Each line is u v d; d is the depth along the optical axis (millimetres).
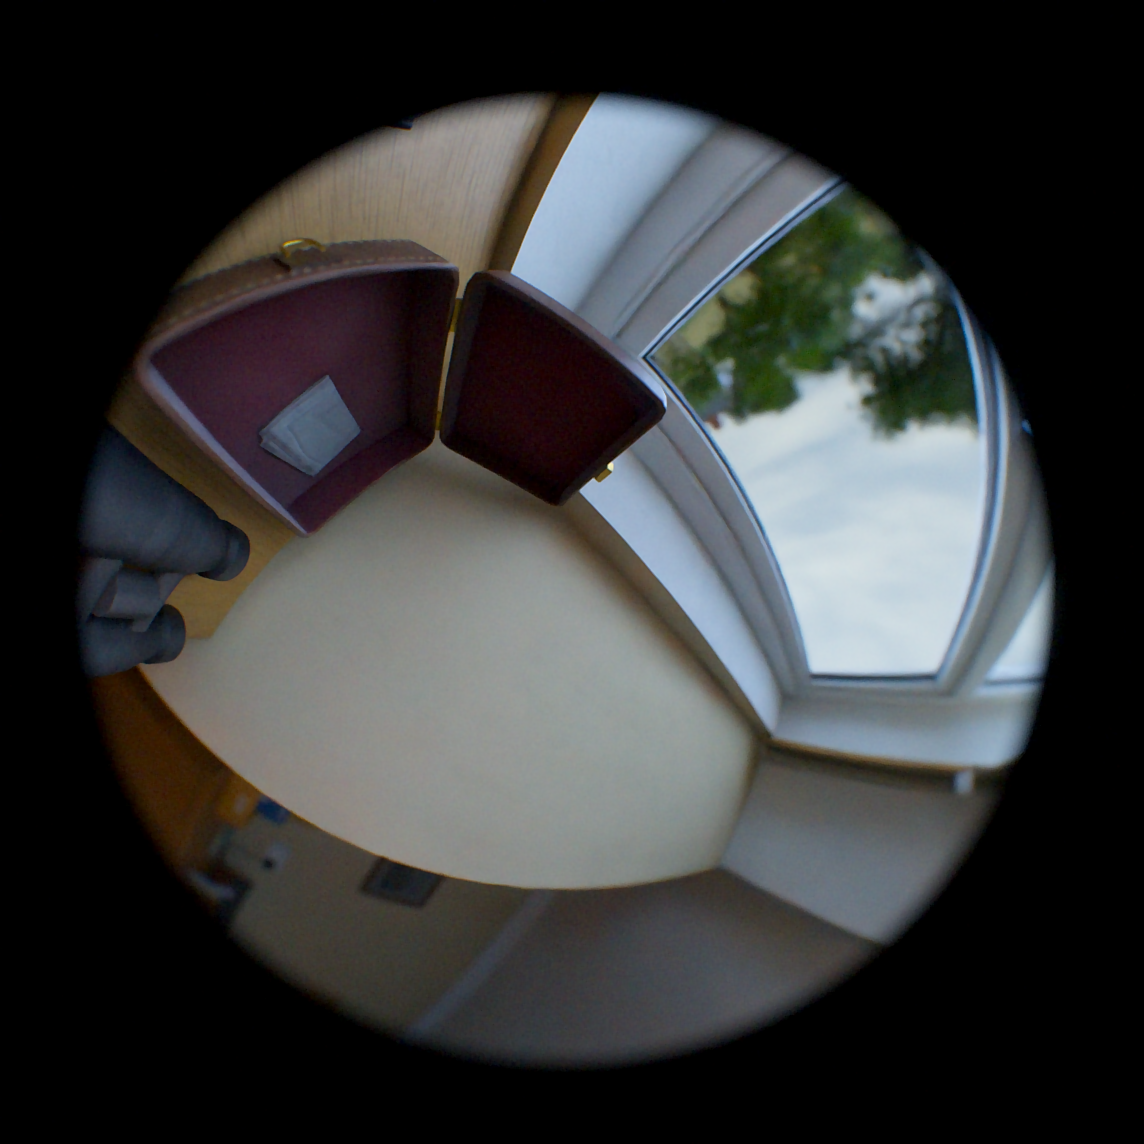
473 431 221
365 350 95
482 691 237
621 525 303
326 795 129
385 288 68
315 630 163
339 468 156
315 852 397
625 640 350
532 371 151
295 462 110
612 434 191
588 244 109
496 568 270
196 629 80
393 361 121
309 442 110
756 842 415
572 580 320
